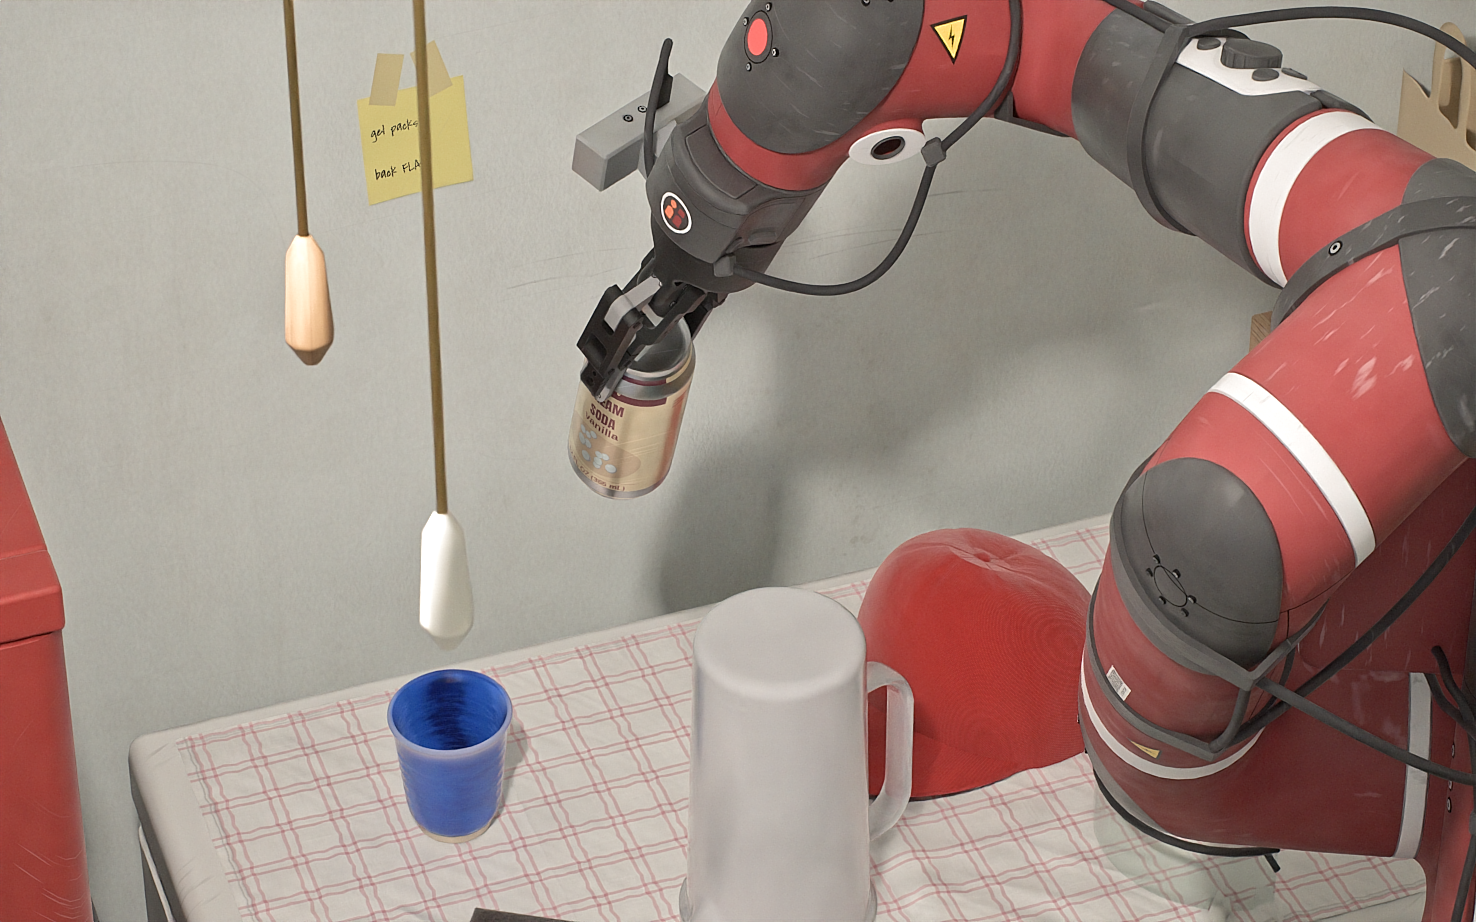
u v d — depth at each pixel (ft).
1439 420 5.885
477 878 8.367
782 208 7.072
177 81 8.464
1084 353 9.731
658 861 8.414
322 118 8.636
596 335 7.351
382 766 8.675
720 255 7.093
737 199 6.980
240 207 8.672
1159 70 6.588
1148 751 6.697
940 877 8.355
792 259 9.275
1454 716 6.806
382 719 8.811
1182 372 9.875
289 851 8.440
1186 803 7.027
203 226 8.662
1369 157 6.168
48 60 8.330
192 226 8.653
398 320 8.965
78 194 8.513
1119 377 9.809
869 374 9.524
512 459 9.270
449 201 8.857
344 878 8.368
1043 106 6.981
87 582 9.013
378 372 9.015
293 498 9.102
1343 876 8.377
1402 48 9.617
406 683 8.447
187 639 9.190
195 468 8.965
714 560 9.635
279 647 9.296
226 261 8.727
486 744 8.282
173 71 8.449
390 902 8.305
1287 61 9.511
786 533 9.674
